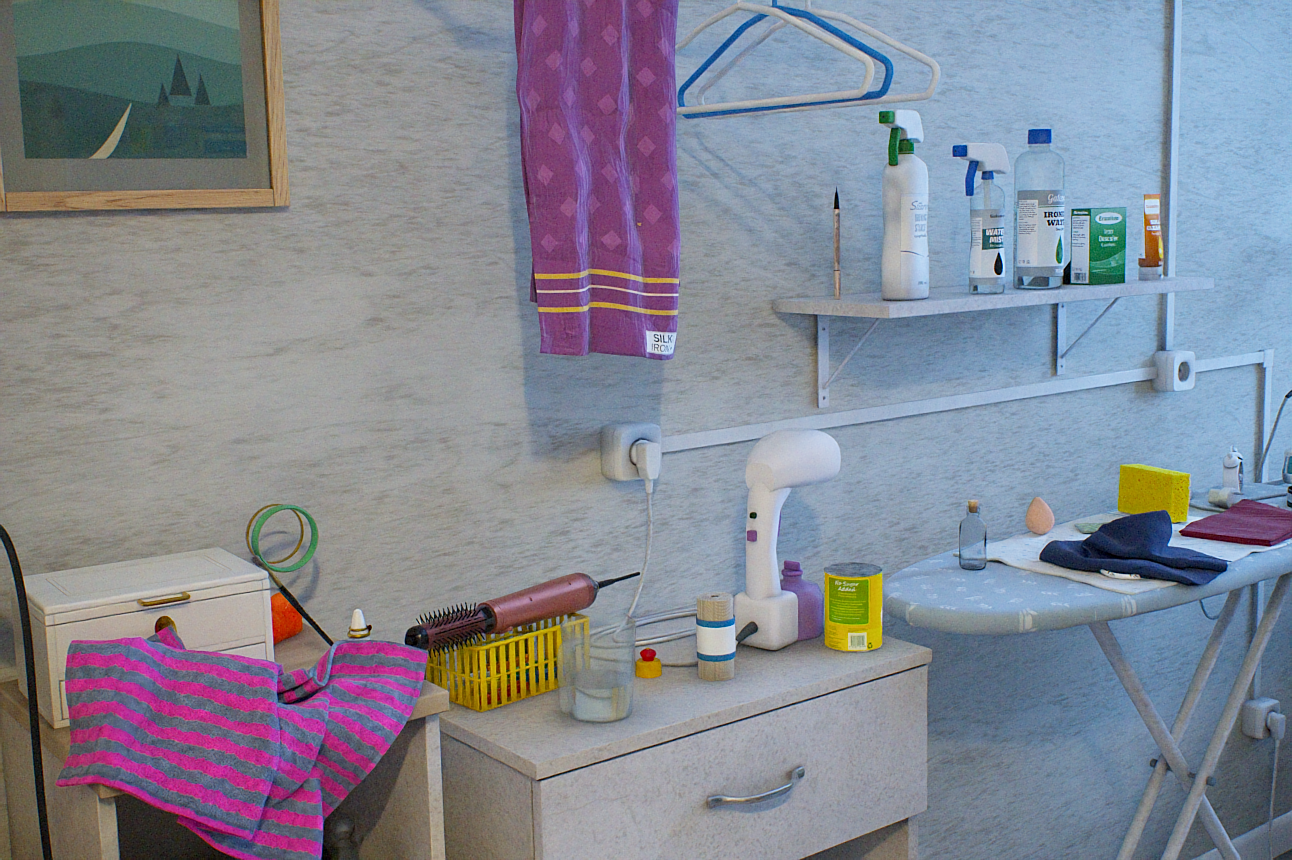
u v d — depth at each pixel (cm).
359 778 146.9
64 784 135.0
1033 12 253.6
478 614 173.7
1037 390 262.3
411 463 188.7
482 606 175.4
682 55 208.7
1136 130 274.5
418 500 189.9
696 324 215.0
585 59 164.8
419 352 187.9
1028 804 274.5
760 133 218.9
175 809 133.5
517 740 164.6
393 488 187.5
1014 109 253.0
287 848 141.8
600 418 206.2
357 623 154.3
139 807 169.5
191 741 137.3
